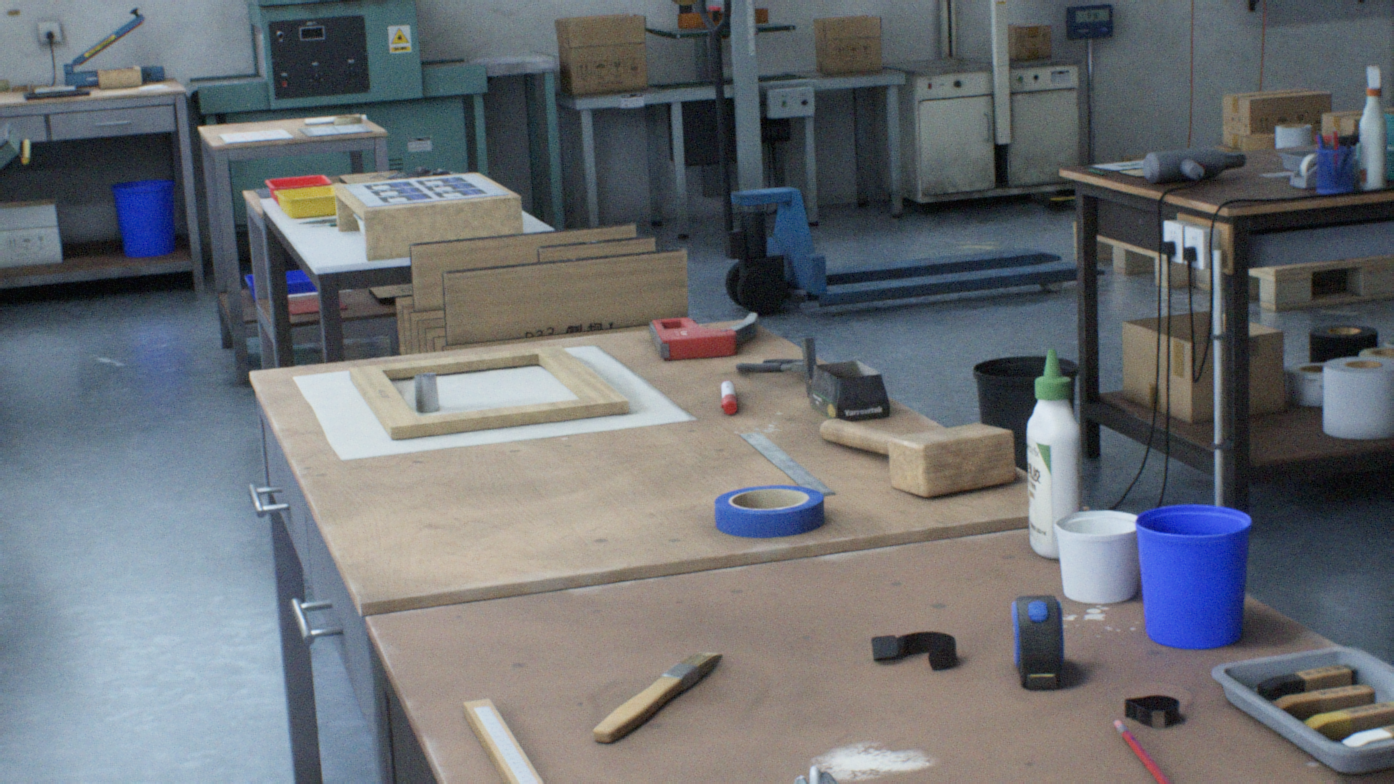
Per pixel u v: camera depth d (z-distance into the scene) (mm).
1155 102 11317
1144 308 7952
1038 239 9570
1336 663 1823
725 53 10687
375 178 6344
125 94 9211
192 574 5372
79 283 9826
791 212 8222
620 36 10017
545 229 5070
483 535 2386
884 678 1892
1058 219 10087
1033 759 1701
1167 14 11244
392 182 5170
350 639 2392
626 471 2617
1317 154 5622
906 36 10907
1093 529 2108
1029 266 8417
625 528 2382
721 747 1760
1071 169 5825
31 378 7814
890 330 7814
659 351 3237
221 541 5642
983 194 10476
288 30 9499
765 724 1803
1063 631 1984
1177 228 5220
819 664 1934
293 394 3137
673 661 1962
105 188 10057
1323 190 5163
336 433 2885
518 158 10521
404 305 4086
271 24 9476
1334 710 1740
